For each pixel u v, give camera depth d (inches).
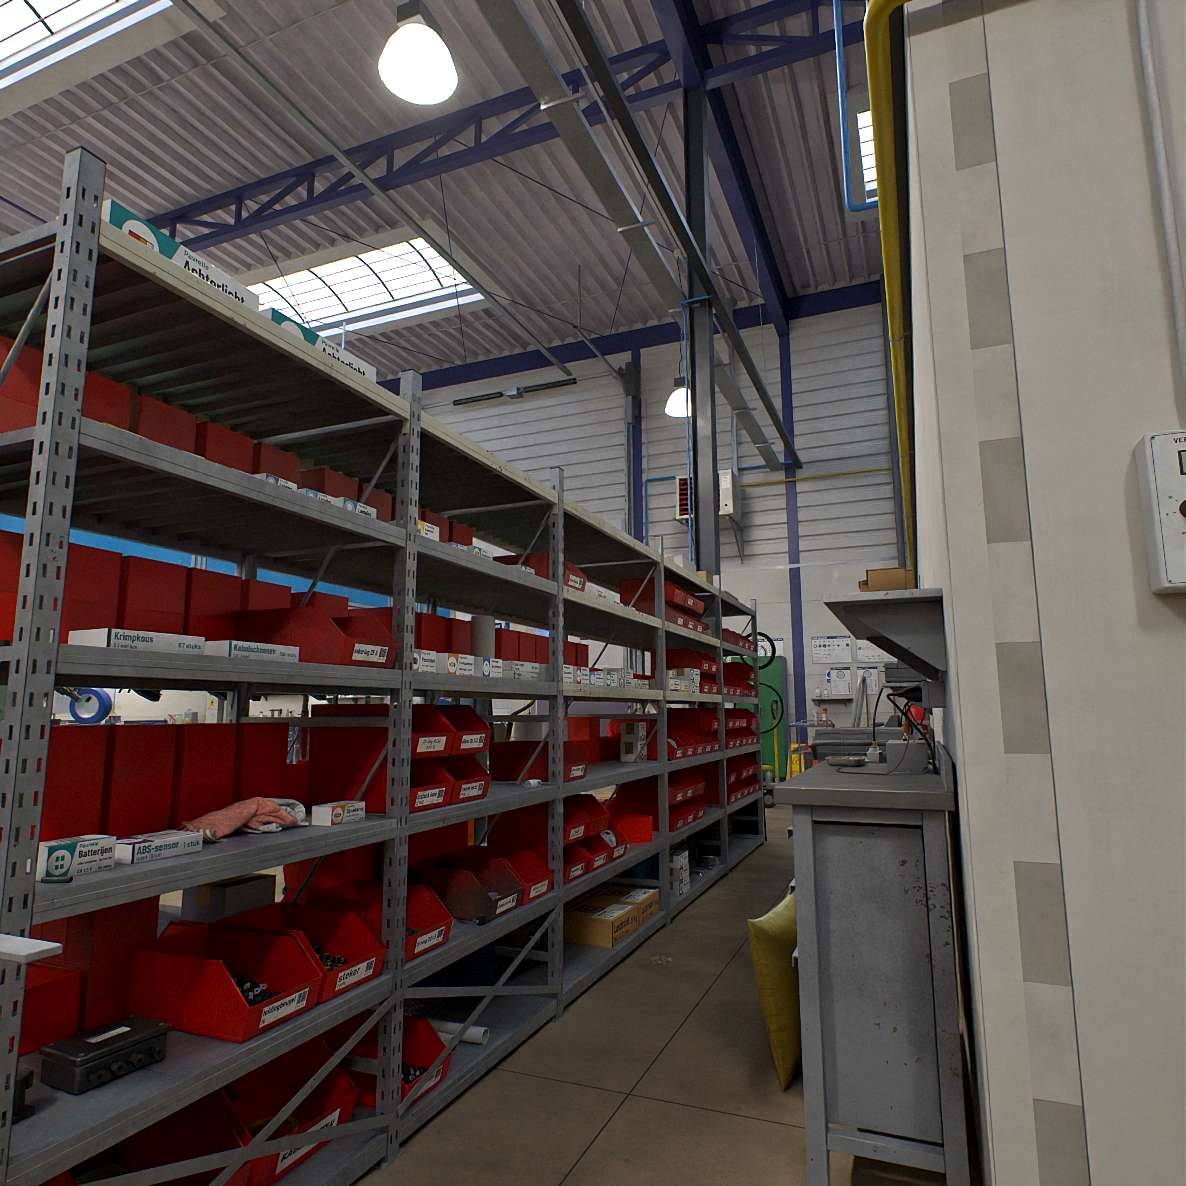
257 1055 60.52
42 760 47.02
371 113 367.45
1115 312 58.05
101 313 65.39
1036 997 54.11
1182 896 51.76
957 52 65.28
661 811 158.83
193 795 73.11
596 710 239.95
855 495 493.92
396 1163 73.73
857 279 512.47
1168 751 53.13
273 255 482.64
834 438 503.98
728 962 132.31
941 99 65.26
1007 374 60.35
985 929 55.84
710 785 216.27
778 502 512.38
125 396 68.98
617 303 529.58
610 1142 77.15
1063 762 55.40
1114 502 56.39
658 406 555.31
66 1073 52.82
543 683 110.82
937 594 71.03
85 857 51.75
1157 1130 50.59
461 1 312.01
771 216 448.81
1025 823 55.79
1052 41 62.45
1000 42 64.03
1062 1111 52.66
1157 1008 51.45
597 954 128.27
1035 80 62.55
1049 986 53.90
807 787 71.51
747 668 251.35
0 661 55.02
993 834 56.46
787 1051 88.61
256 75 306.35
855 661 480.16
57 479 48.91
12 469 61.62
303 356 70.12
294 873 93.87
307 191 395.32
